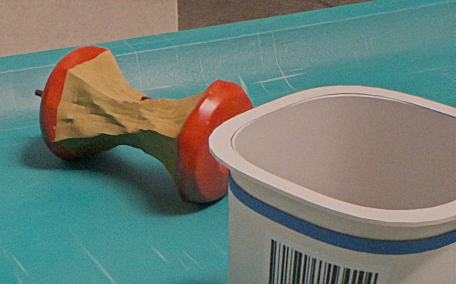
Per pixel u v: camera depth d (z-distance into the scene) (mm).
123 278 325
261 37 458
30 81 425
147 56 441
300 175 283
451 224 229
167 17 874
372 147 280
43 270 329
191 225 353
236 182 250
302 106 273
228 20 2817
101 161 394
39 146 405
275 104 270
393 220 219
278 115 269
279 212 239
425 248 229
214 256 336
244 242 253
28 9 841
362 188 285
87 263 333
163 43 447
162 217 358
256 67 457
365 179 284
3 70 422
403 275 232
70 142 383
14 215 359
